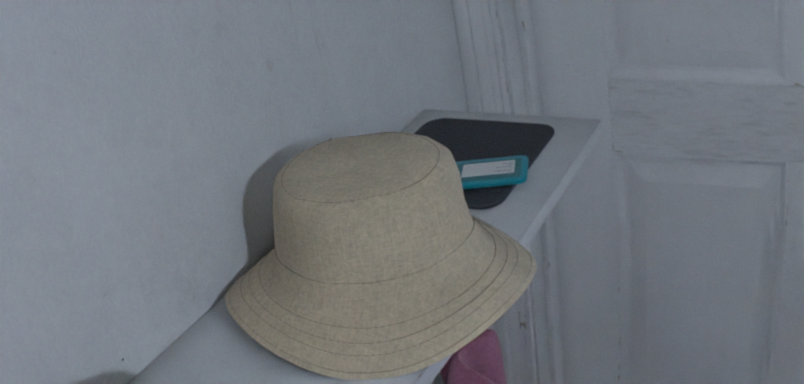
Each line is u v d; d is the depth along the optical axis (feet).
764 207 4.297
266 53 3.288
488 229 3.028
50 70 2.534
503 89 4.453
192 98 3.003
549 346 5.225
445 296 2.696
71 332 2.668
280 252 2.894
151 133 2.869
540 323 5.065
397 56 4.014
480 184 3.429
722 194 4.397
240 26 3.163
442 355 2.594
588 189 4.797
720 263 4.564
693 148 4.376
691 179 4.465
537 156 3.578
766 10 3.870
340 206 2.661
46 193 2.559
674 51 4.222
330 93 3.624
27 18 2.454
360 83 3.791
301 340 2.745
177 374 2.849
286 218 2.792
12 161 2.457
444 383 4.394
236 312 2.925
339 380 2.654
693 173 4.452
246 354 2.867
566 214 4.932
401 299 2.697
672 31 4.179
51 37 2.526
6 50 2.409
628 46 4.347
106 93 2.708
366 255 2.672
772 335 4.560
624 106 4.484
